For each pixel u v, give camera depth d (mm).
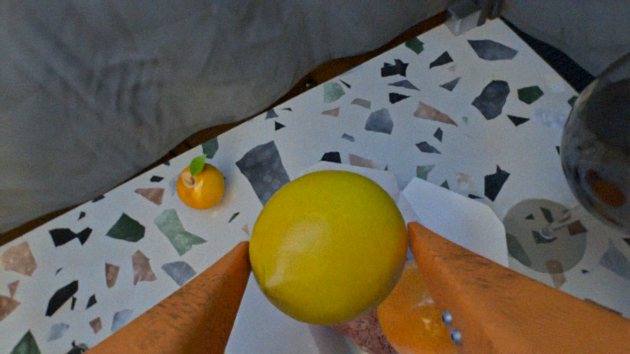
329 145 407
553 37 397
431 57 430
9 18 253
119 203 429
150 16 297
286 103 442
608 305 295
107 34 302
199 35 324
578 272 310
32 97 305
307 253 109
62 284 400
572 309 68
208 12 309
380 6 395
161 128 414
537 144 363
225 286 105
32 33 269
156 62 343
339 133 411
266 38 368
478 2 421
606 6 329
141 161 432
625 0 311
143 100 373
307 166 402
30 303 398
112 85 339
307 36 409
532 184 348
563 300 71
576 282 307
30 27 265
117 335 81
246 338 229
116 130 378
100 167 405
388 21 421
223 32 332
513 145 367
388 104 415
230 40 343
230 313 106
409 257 338
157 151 434
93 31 294
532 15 397
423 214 286
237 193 405
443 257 100
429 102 406
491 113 386
